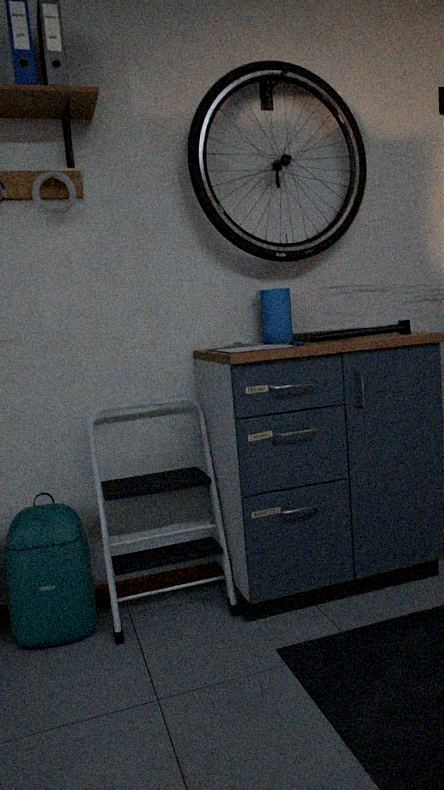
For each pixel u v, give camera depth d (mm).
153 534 2220
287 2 2181
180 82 2091
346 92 2286
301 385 1820
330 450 1919
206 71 2115
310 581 1943
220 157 2160
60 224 2014
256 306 2258
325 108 2266
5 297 1983
